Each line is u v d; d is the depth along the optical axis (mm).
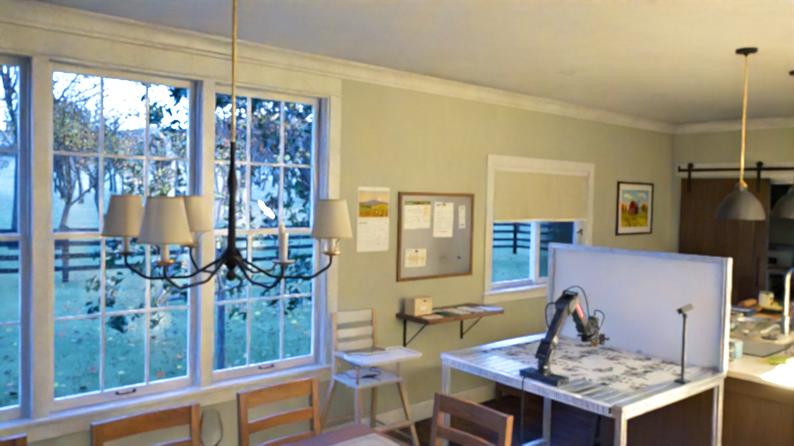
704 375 3300
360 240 4709
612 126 6902
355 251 4691
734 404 3452
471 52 4124
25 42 3237
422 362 5185
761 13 3137
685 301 3554
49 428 3386
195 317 3953
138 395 3760
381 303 4875
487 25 3467
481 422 2641
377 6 3162
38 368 3344
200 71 3844
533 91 5579
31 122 3302
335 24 3515
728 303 3365
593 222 6738
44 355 3360
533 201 6036
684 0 2961
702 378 3243
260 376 4219
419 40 3836
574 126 6439
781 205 4471
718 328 3415
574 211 6484
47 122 3324
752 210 3786
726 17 3218
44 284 3346
